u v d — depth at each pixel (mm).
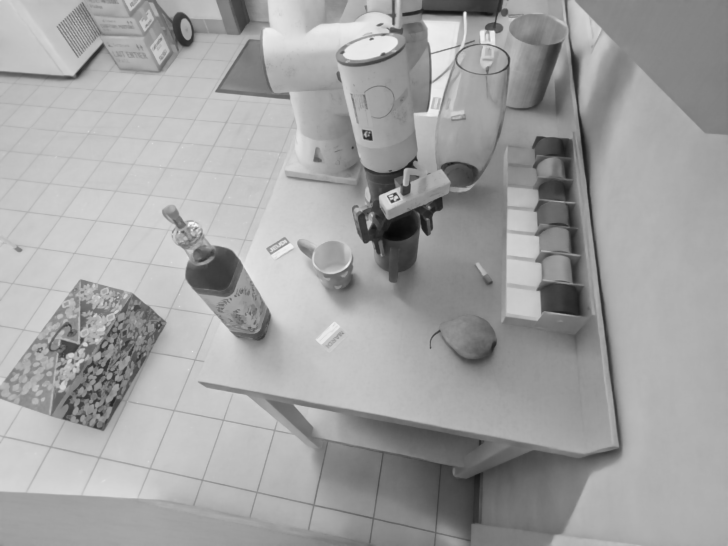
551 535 648
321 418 1236
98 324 1416
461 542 1252
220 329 686
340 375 633
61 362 1350
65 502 810
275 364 648
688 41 320
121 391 1533
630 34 323
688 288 416
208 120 2386
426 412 596
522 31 890
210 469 1402
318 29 515
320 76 531
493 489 1101
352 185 840
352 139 811
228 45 2794
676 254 443
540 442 567
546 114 917
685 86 349
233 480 1379
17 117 2506
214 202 2046
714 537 343
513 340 646
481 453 933
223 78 2593
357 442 1195
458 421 587
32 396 1295
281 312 696
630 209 557
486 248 739
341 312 689
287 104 2421
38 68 2614
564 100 869
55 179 2200
